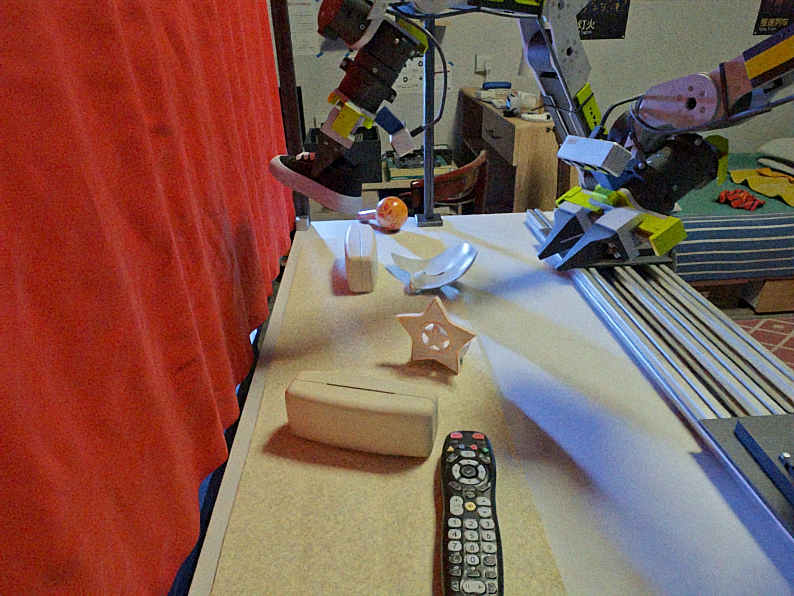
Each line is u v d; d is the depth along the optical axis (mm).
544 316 853
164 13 504
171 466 448
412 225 1232
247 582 458
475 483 513
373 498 533
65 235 321
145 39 443
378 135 2675
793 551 473
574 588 451
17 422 267
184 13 545
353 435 576
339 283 964
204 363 535
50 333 313
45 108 302
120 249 395
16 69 282
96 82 376
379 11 597
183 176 507
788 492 484
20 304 285
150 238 444
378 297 911
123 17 420
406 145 664
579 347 772
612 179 554
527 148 2056
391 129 686
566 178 1888
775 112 3293
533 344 782
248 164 824
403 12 647
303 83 2996
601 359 745
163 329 475
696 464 570
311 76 2982
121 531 386
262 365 749
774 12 3020
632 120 586
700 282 2402
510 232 1180
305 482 555
